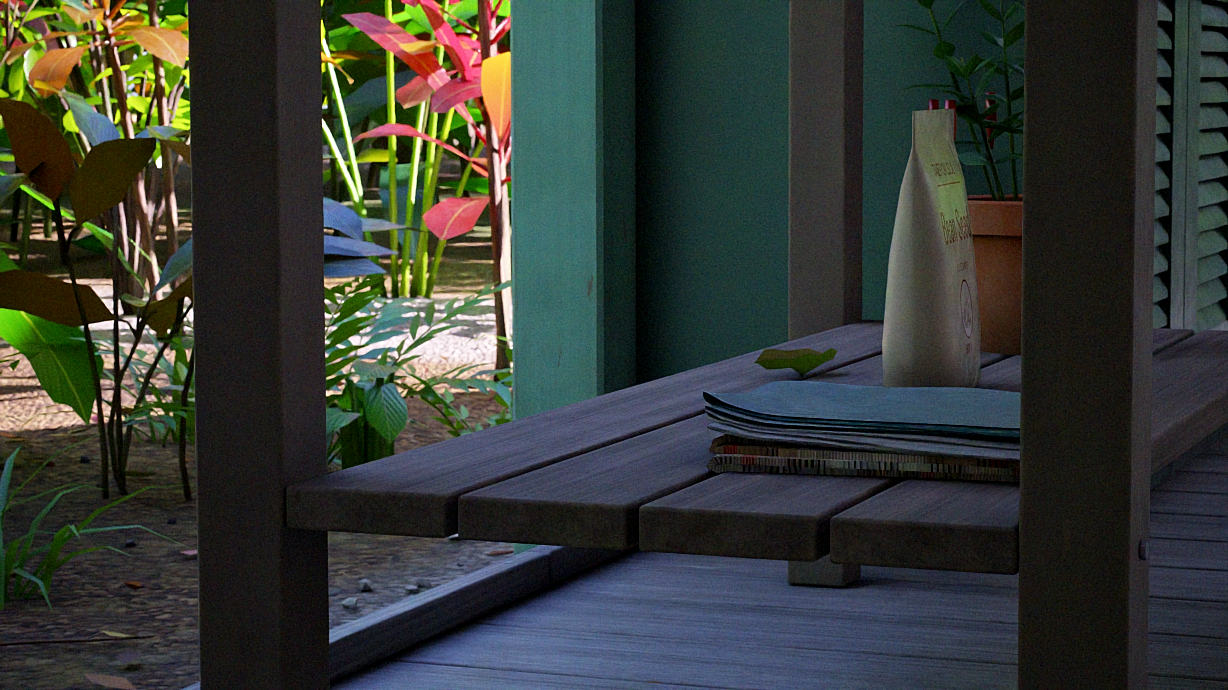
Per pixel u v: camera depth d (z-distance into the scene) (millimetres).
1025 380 1215
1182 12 2612
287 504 1359
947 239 1703
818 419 1419
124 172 3757
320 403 1393
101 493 3993
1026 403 1215
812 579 2276
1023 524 1221
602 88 2419
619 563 2394
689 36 2480
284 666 1368
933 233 1684
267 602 1367
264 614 1368
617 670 1959
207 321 1365
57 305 3958
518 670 1966
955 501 1299
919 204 1680
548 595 2244
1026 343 1213
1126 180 1190
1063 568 1216
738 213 2478
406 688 1903
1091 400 1204
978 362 1775
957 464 1363
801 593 2250
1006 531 1225
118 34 6106
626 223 2483
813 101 2239
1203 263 2822
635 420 1613
